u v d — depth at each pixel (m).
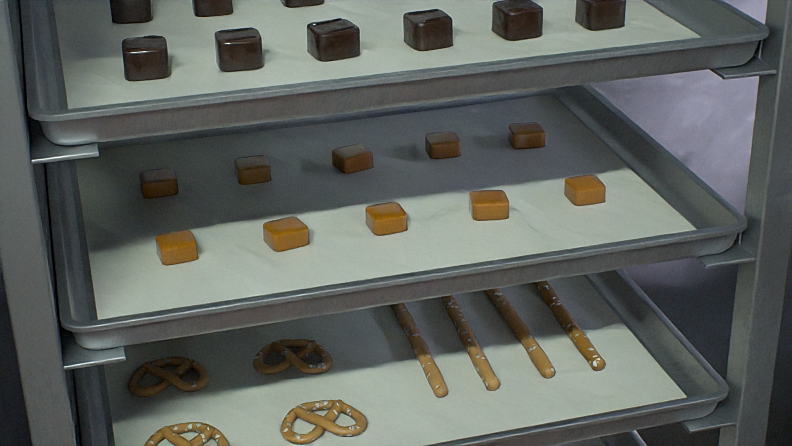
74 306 0.824
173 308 0.795
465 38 0.883
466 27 0.904
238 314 0.809
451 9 0.941
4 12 0.684
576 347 1.031
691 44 0.807
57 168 1.004
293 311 0.819
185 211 0.963
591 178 0.969
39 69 0.806
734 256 0.894
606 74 0.808
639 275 1.722
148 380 1.007
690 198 0.950
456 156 1.039
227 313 0.806
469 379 1.000
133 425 0.954
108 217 0.955
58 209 0.922
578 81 0.806
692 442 1.875
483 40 0.879
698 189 0.940
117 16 0.922
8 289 0.751
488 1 0.956
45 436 0.799
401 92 0.775
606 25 0.891
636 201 0.962
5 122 0.709
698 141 1.657
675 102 1.623
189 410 0.970
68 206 0.972
